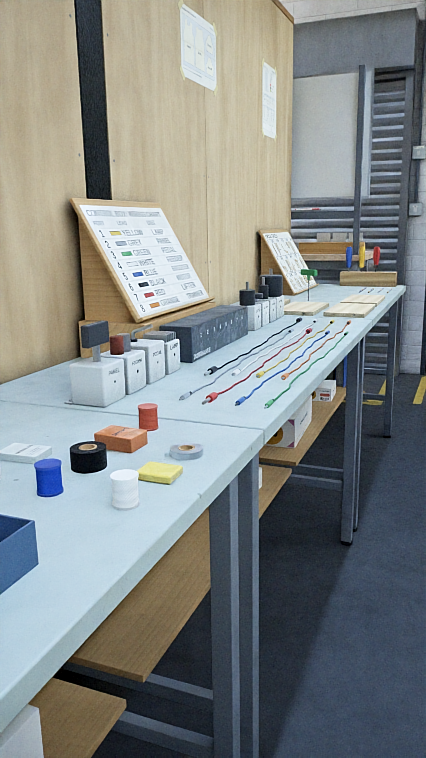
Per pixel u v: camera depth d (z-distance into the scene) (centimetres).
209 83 215.4
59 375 133.9
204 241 221.7
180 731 110.7
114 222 154.4
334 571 202.8
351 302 238.6
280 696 149.5
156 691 122.8
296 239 469.5
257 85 262.3
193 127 206.0
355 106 308.0
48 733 108.5
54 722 110.9
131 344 124.7
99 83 153.3
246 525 105.9
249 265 269.7
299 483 221.2
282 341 168.8
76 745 105.9
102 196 158.2
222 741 104.9
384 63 406.1
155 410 96.5
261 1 259.3
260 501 198.0
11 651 46.8
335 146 315.8
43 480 73.1
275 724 141.1
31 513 69.3
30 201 132.5
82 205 145.0
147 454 86.7
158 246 169.3
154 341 127.6
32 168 132.3
